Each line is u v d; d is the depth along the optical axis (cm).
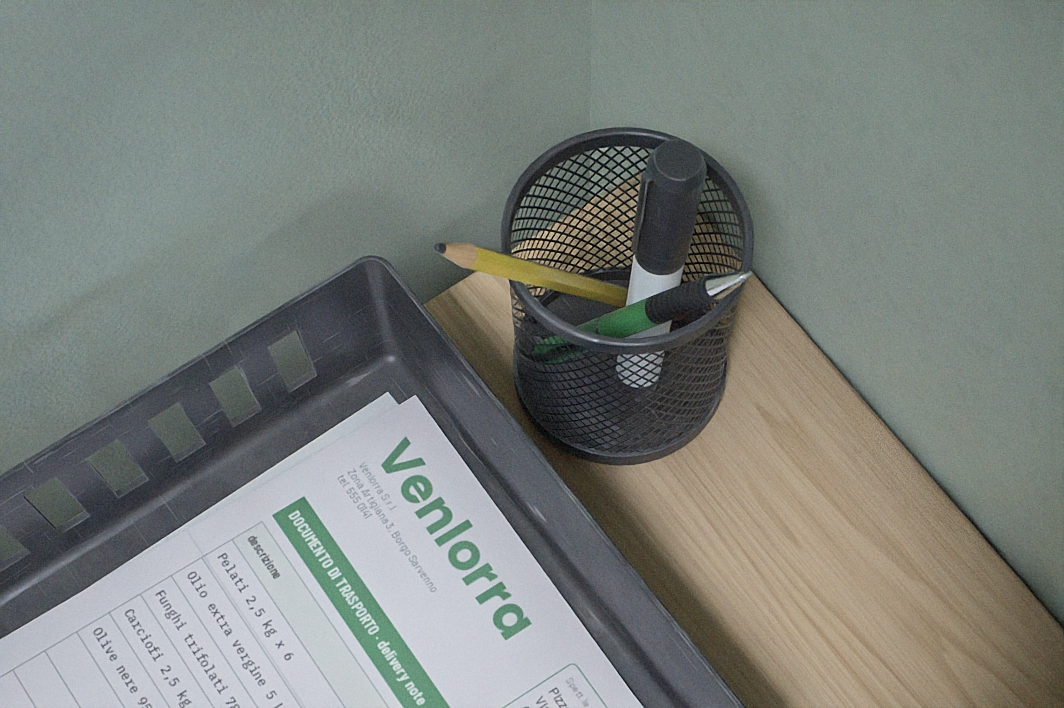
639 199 42.3
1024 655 51.9
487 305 55.1
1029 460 48.1
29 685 49.4
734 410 54.2
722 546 52.6
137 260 50.3
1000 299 43.7
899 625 52.0
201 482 52.1
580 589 51.4
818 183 48.7
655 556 52.4
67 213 46.1
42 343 50.8
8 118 41.3
